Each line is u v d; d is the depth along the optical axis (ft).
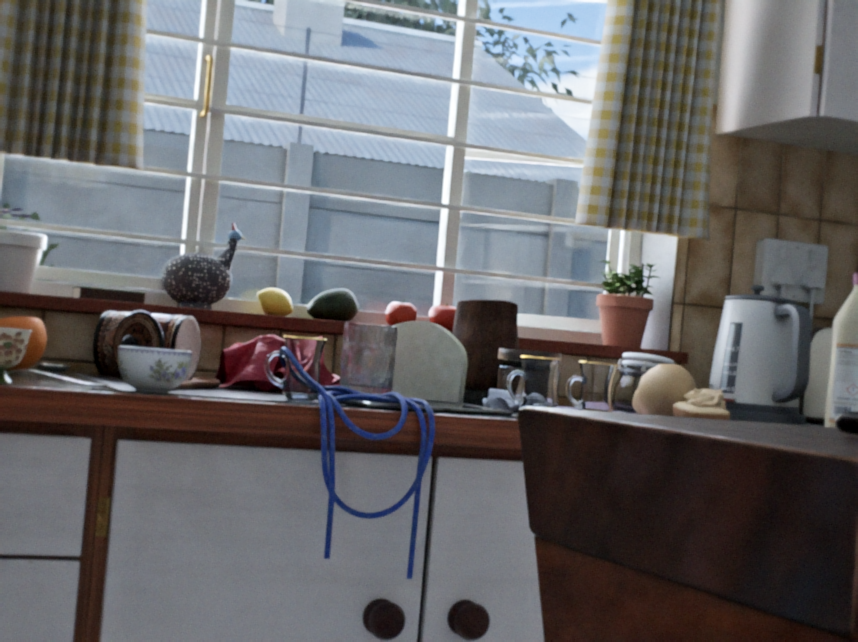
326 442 6.037
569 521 1.518
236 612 6.085
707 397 7.092
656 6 8.604
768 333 8.122
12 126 7.436
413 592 6.380
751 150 9.205
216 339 7.940
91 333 7.690
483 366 7.891
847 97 8.201
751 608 1.236
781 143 9.289
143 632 5.941
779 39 8.517
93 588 5.923
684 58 8.678
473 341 7.921
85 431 5.903
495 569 6.525
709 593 1.285
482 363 7.891
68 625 5.829
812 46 8.206
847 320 7.531
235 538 6.080
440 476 6.421
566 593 1.543
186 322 7.351
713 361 8.360
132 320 7.193
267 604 6.134
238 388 7.265
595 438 1.459
